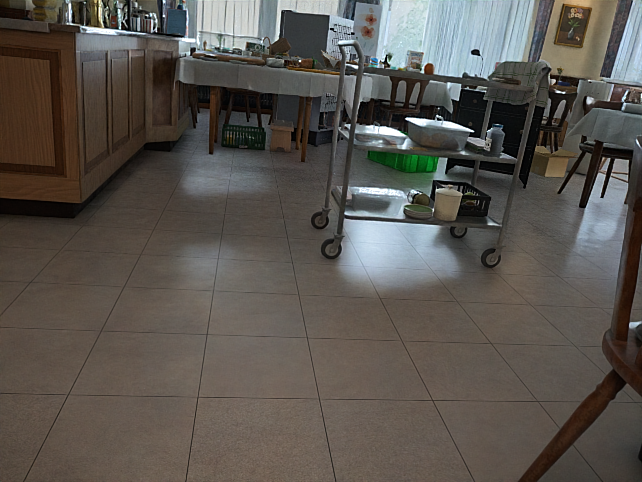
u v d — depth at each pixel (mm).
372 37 7167
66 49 2293
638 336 986
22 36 2254
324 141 5532
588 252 3023
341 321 1907
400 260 2563
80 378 1431
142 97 3869
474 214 2640
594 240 3273
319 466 1223
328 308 1993
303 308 1971
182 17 4393
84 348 1567
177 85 4196
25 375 1416
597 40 7813
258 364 1590
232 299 1976
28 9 5067
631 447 1409
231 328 1774
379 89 5652
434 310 2078
